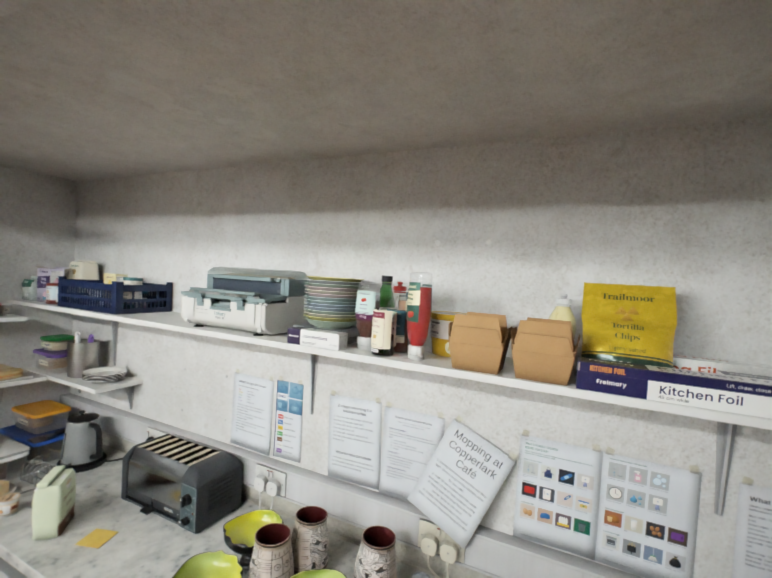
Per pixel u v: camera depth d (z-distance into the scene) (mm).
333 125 1122
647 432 1017
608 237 1052
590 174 1070
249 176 1598
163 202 1827
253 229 1591
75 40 766
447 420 1247
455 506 1184
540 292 1126
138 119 1167
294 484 1449
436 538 1203
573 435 1091
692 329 975
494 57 738
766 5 568
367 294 1123
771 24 606
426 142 1214
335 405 1425
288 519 1497
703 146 964
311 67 814
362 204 1374
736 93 815
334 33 695
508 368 1003
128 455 1528
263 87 915
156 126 1217
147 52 794
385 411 1339
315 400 1465
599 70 761
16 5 416
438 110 982
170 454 1506
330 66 805
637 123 988
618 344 881
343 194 1407
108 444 2009
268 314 1241
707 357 963
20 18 706
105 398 2032
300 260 1491
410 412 1300
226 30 705
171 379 1811
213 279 1465
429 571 1266
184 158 1559
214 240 1686
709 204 959
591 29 643
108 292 1739
